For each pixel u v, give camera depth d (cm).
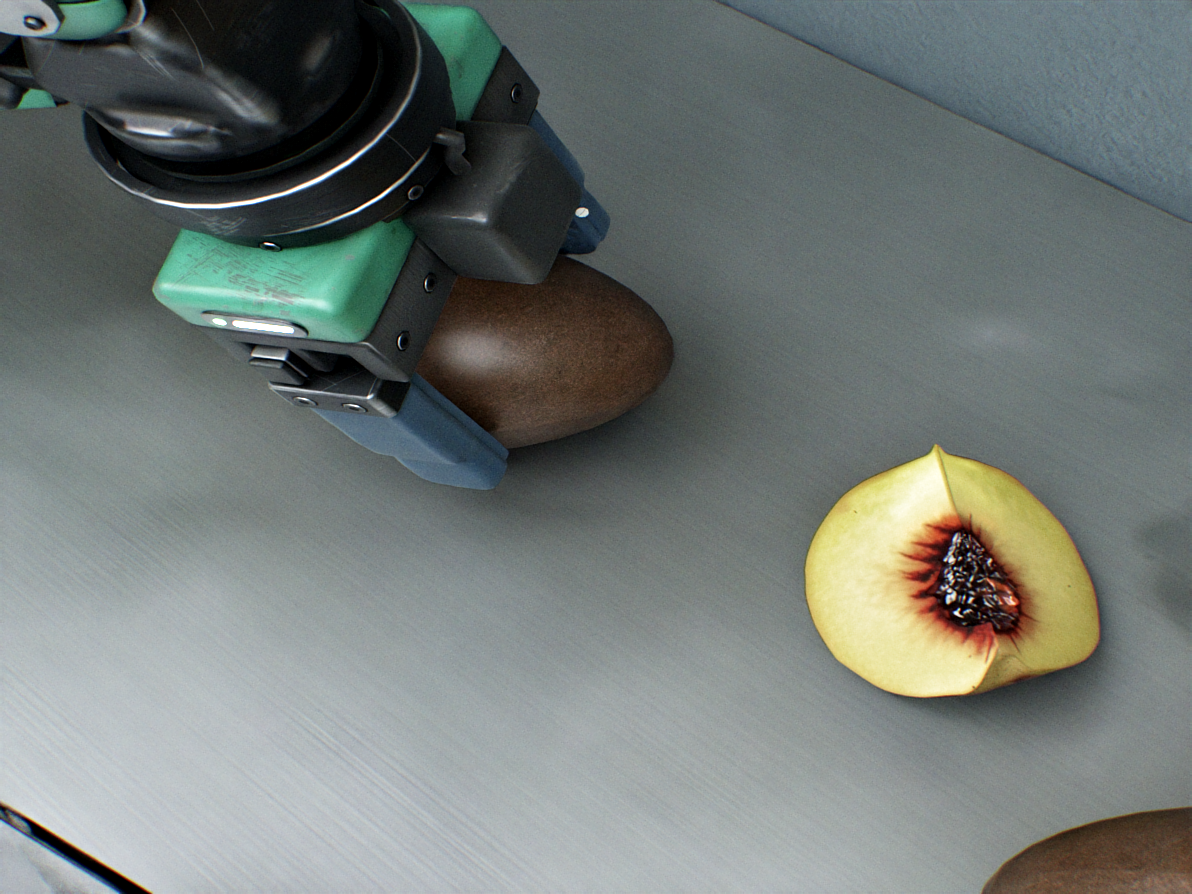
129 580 46.9
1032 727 42.6
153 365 51.6
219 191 35.3
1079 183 54.0
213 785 42.9
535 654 44.7
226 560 47.1
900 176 54.6
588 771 42.6
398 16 35.5
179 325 52.5
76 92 34.1
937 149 55.3
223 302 37.0
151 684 44.8
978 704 43.1
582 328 45.1
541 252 38.6
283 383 40.1
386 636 45.3
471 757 43.0
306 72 33.4
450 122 36.8
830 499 47.1
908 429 48.5
